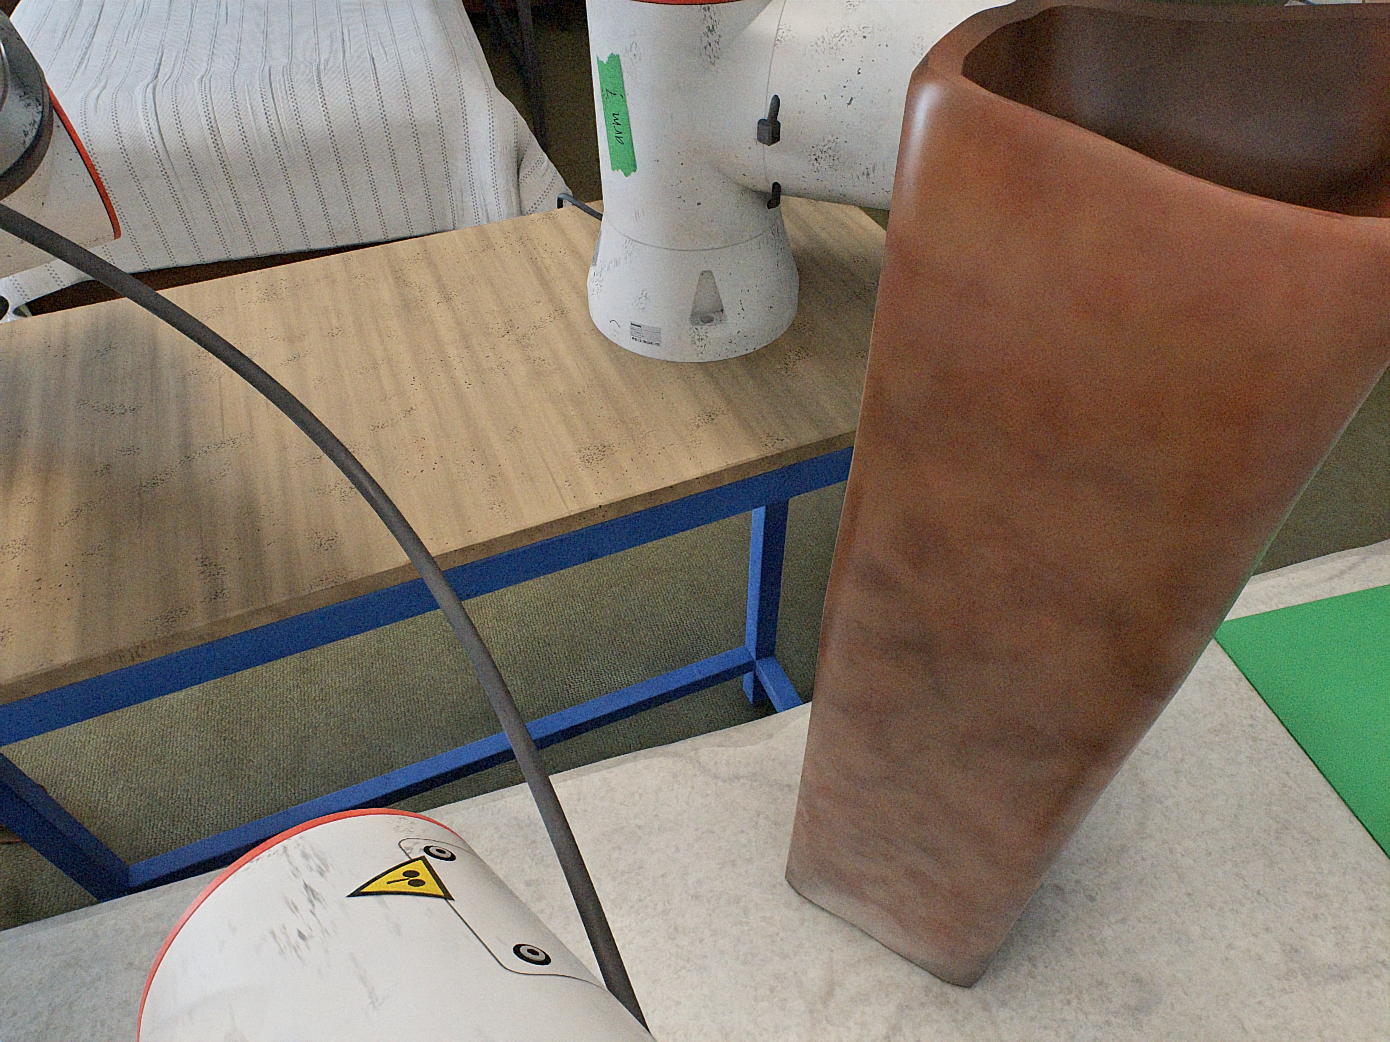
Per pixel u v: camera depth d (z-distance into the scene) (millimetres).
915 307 177
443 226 1853
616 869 399
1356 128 185
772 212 568
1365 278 133
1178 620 190
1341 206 177
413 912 168
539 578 1571
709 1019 358
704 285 573
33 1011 361
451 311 638
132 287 221
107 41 1839
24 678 429
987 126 147
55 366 597
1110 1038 352
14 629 448
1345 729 443
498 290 657
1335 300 137
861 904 362
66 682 441
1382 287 133
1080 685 217
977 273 164
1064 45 205
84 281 1756
